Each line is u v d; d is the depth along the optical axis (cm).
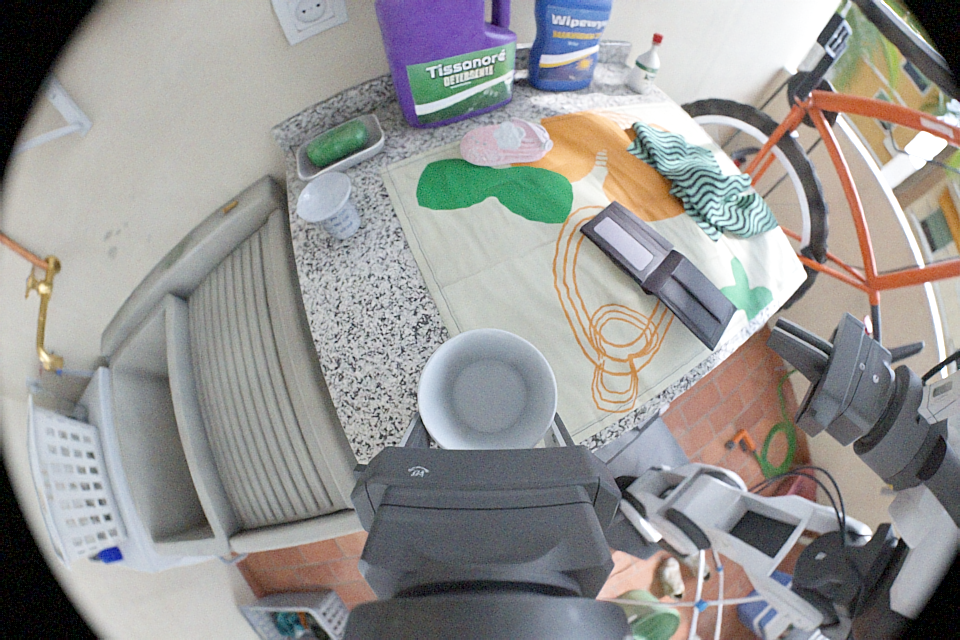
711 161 35.6
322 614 70.5
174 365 30.7
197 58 12.8
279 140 31.6
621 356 27.4
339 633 63.1
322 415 30.8
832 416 11.4
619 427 25.7
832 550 13.6
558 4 22.8
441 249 29.9
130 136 12.5
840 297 69.4
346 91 31.4
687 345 27.8
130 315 29.3
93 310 22.4
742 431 106.7
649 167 34.1
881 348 10.3
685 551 40.9
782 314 105.3
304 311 36.7
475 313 28.2
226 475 30.9
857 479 59.6
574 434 25.4
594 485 10.6
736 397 113.8
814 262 41.3
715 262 30.7
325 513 29.1
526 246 30.1
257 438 31.9
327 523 27.0
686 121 38.4
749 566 23.5
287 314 33.8
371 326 27.6
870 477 50.7
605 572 6.9
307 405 30.9
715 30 35.6
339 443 30.5
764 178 86.8
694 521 41.3
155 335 35.6
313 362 33.6
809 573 14.2
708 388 115.0
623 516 85.7
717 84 56.7
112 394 27.0
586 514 8.9
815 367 14.9
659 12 31.7
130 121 10.9
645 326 28.2
